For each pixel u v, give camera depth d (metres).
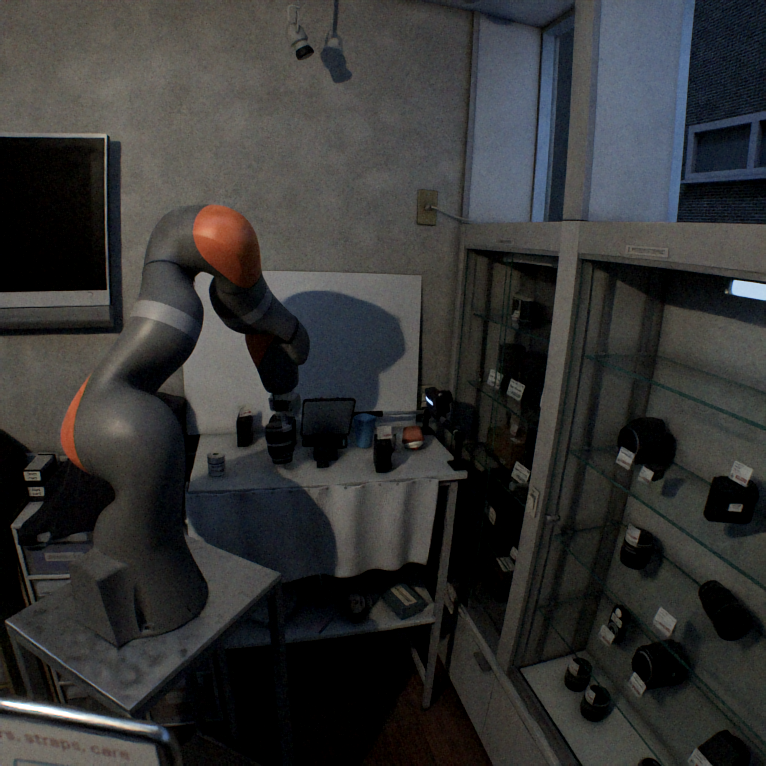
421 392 1.856
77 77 1.268
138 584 0.814
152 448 0.767
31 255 1.282
